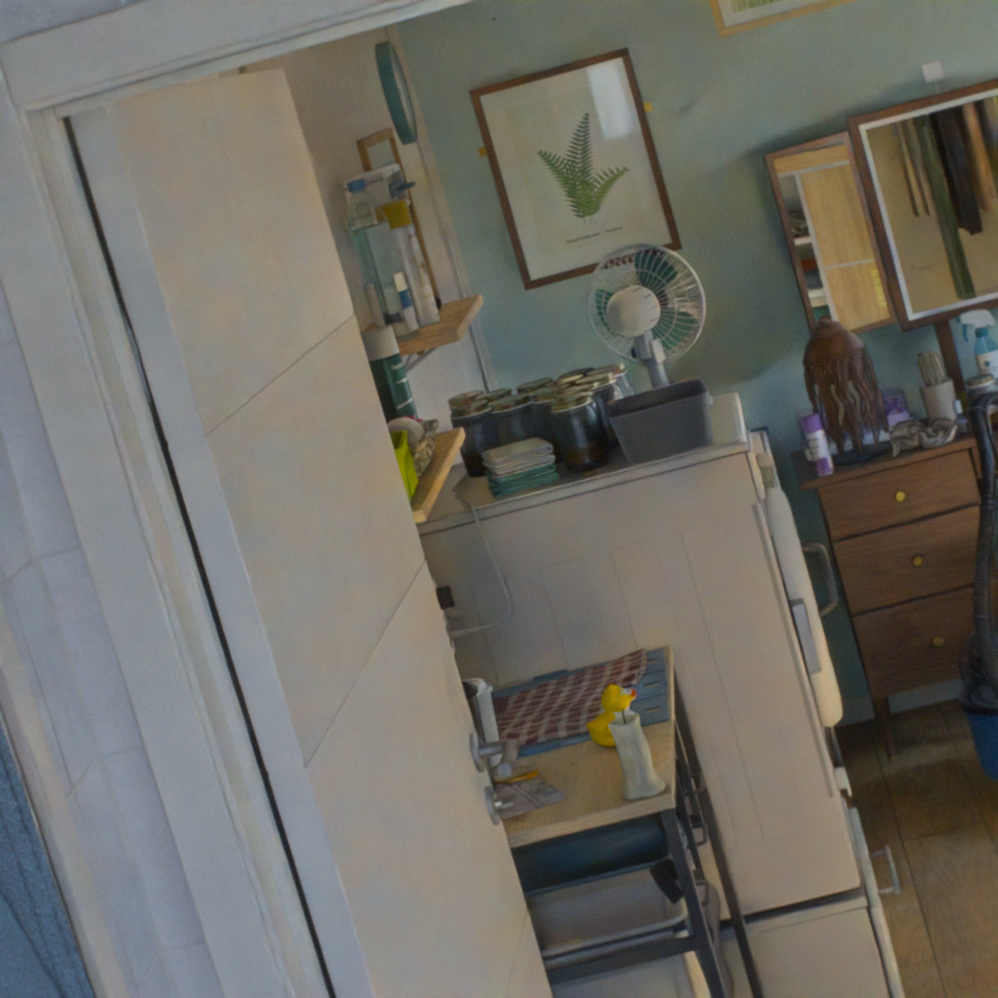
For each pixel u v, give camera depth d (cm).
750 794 466.7
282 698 264.5
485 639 464.7
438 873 316.7
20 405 246.2
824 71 677.3
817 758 464.7
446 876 320.9
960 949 528.2
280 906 258.9
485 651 465.0
